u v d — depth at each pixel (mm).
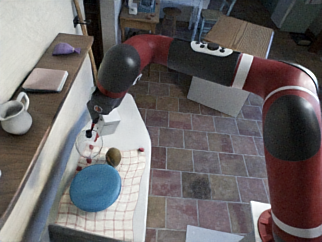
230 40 2239
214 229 1746
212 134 2415
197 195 1919
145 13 2490
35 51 790
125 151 1089
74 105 1277
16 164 531
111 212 889
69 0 1047
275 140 433
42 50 839
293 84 446
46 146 961
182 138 2327
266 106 455
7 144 564
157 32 3846
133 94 2702
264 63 533
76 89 1284
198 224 1760
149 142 1146
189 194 1919
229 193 1969
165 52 608
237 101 2483
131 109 1290
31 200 873
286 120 408
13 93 686
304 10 4246
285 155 432
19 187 497
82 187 882
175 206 1835
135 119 1241
